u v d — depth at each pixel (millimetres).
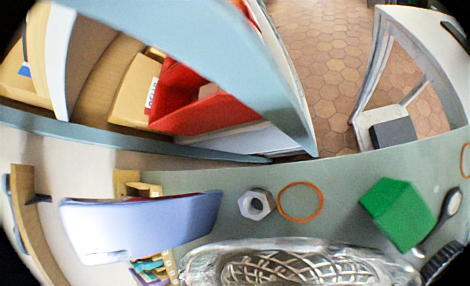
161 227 95
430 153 53
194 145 431
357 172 96
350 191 96
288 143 486
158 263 167
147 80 285
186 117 239
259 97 105
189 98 383
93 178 209
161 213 94
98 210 53
